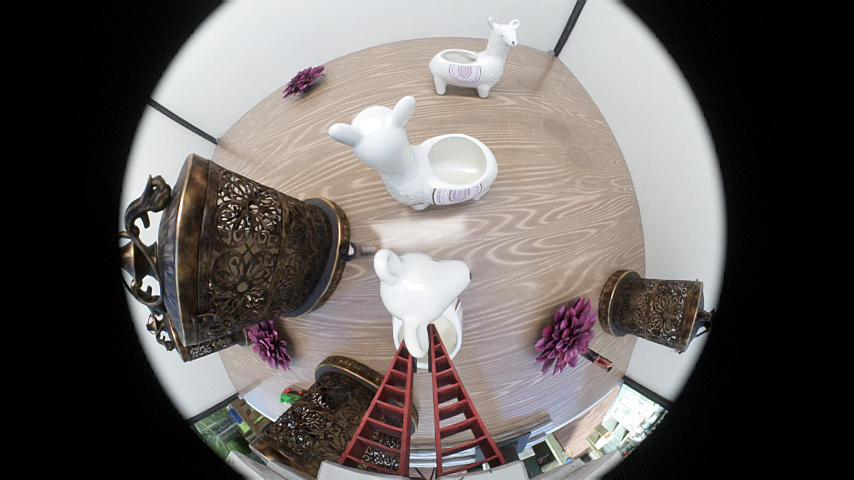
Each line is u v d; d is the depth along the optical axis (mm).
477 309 230
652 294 93
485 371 215
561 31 174
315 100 299
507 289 230
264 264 136
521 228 239
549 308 221
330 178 267
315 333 238
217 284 62
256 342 191
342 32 236
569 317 189
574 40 168
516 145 254
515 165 250
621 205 226
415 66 292
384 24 245
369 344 232
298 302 194
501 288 231
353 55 319
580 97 264
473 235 242
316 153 276
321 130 283
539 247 234
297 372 229
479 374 215
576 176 242
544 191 243
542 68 281
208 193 50
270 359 191
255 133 311
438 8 203
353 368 207
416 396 215
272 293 128
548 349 193
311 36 207
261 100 338
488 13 202
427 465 152
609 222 226
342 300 242
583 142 248
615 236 221
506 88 272
